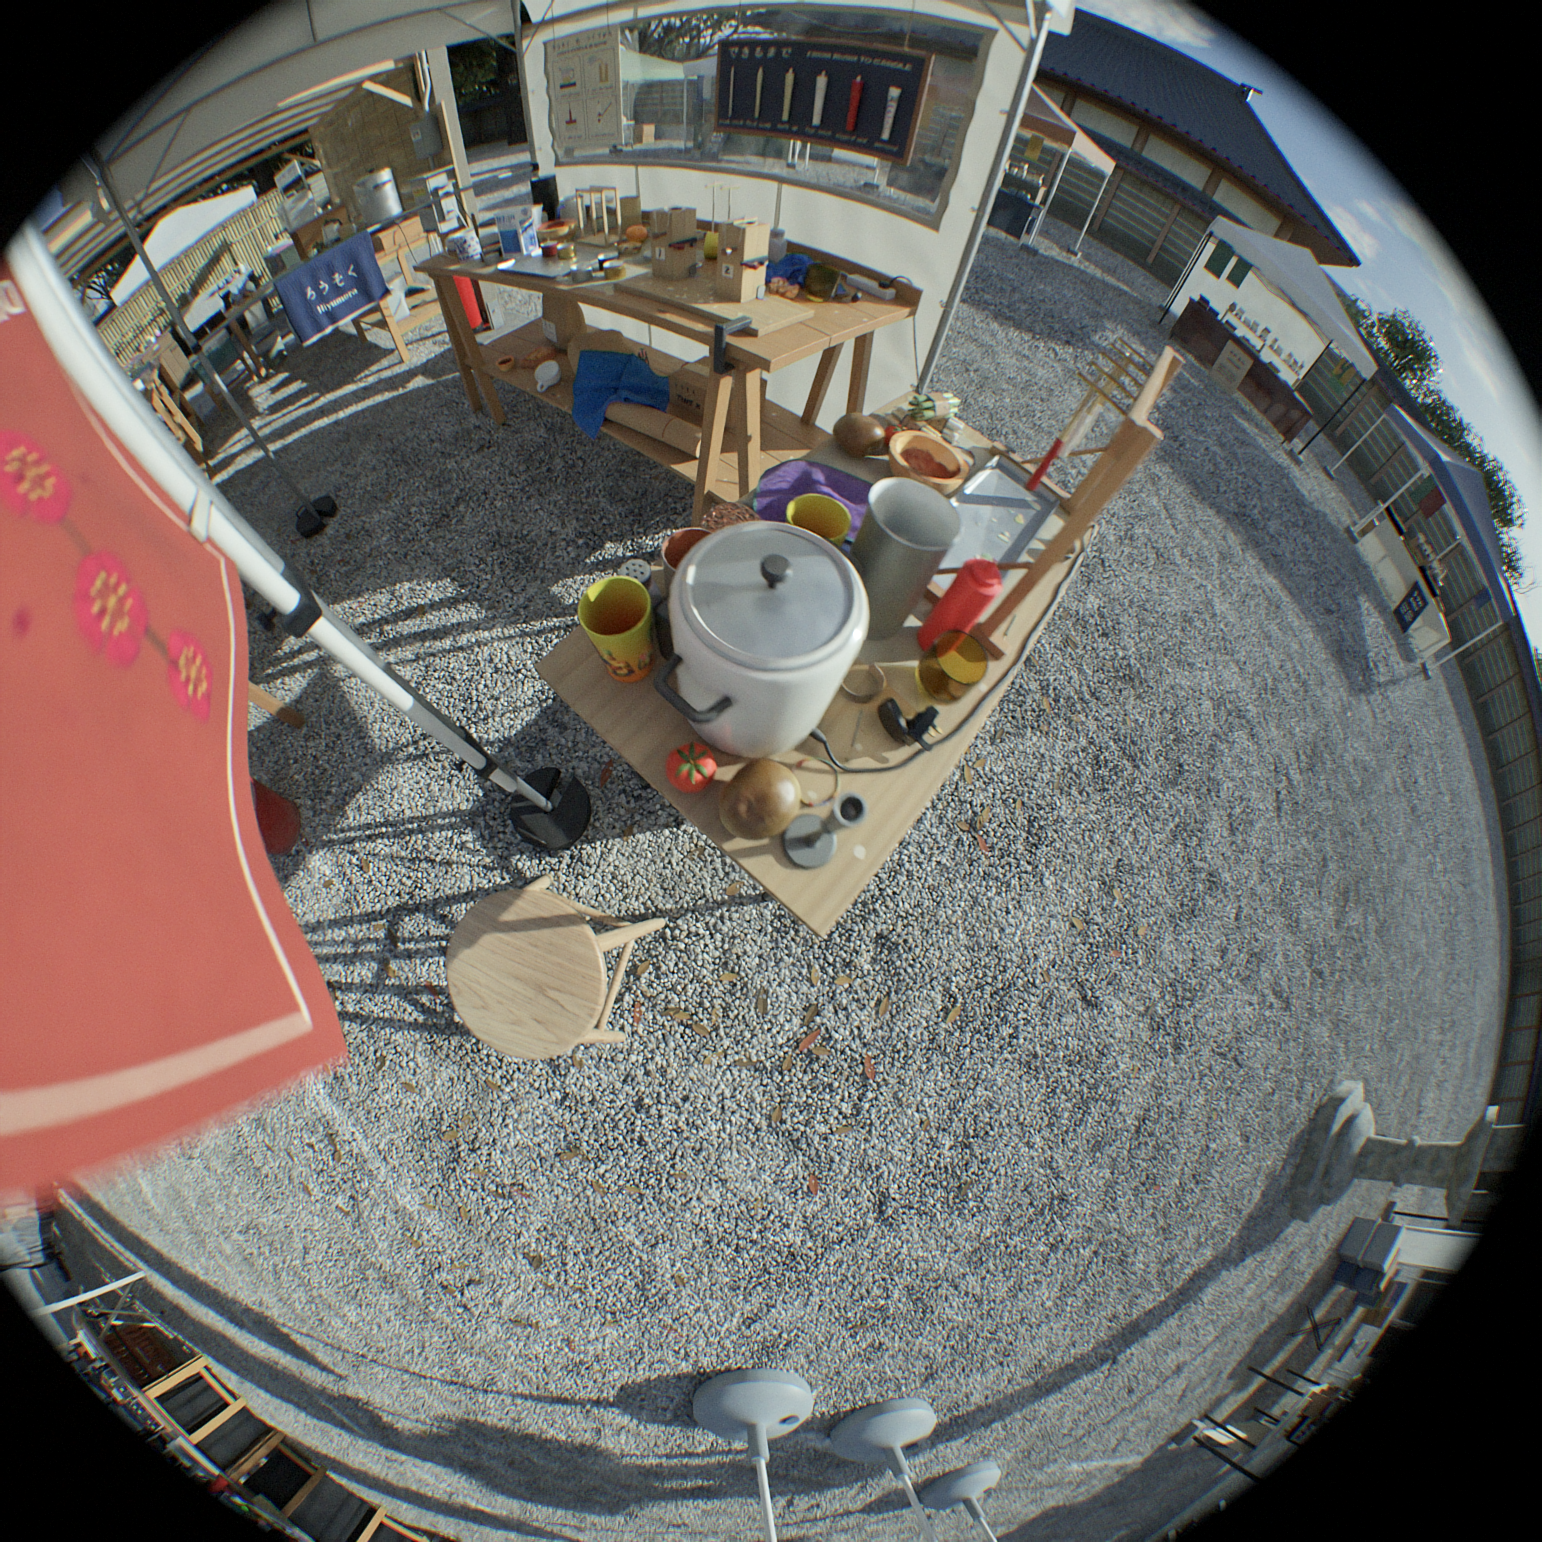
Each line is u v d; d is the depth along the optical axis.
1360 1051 0.994
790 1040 1.156
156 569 0.110
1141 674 1.524
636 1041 1.140
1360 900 1.267
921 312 0.936
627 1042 1.137
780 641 0.418
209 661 0.150
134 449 0.113
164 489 0.143
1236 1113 1.013
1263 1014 1.133
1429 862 1.340
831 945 1.223
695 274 0.829
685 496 1.624
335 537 1.568
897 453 0.715
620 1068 1.110
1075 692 1.477
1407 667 2.016
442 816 1.272
